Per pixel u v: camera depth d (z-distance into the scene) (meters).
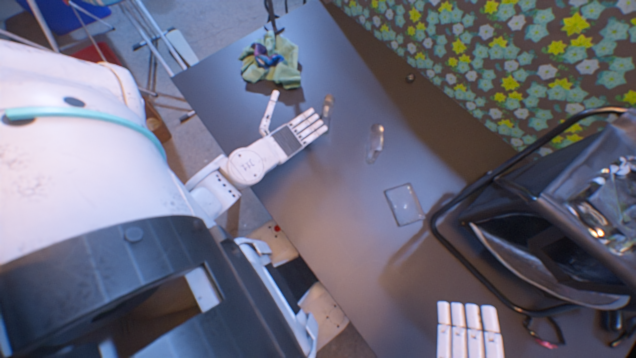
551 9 0.506
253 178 0.526
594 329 0.581
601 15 0.456
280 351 0.112
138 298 0.123
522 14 0.547
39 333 0.067
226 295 0.102
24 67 0.159
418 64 0.853
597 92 0.527
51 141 0.100
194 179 0.491
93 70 0.196
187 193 0.154
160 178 0.127
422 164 0.741
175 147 1.604
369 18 0.903
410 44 0.829
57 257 0.077
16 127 0.098
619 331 0.530
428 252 0.650
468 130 0.780
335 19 0.969
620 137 0.395
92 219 0.090
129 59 1.887
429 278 0.627
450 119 0.795
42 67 0.167
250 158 0.534
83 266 0.078
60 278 0.074
